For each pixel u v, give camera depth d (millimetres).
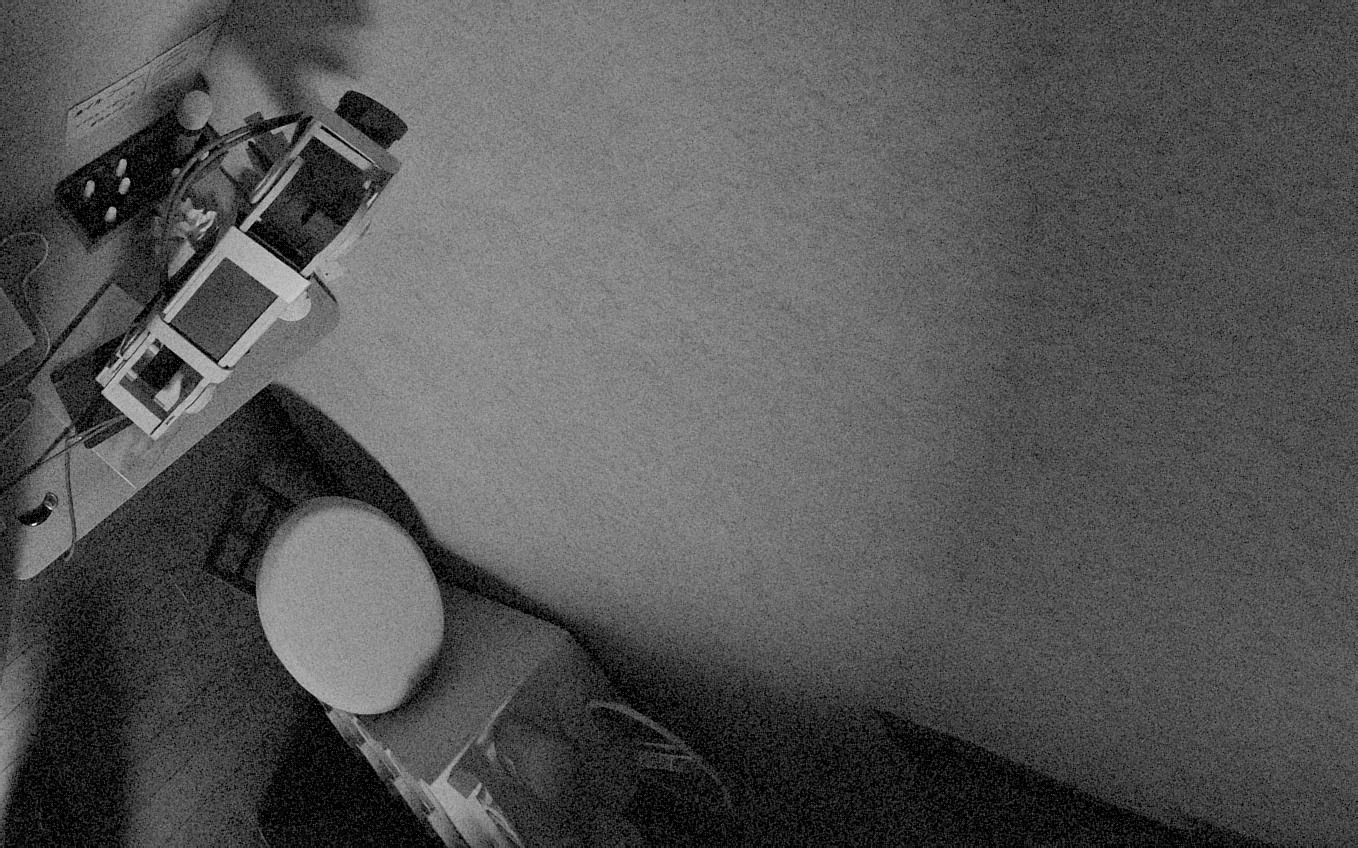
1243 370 322
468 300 787
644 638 861
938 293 405
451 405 946
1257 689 381
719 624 728
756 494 595
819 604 603
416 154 725
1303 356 304
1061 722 482
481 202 683
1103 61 306
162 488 1552
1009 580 459
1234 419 333
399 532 1137
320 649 1060
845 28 375
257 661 1421
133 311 1005
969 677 522
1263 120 280
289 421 1584
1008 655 487
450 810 899
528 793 910
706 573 702
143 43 793
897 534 508
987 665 505
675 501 683
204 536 1515
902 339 435
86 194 1045
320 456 1549
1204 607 381
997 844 512
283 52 826
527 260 673
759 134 439
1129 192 321
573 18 501
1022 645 476
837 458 515
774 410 537
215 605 1460
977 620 493
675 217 518
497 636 1065
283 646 1066
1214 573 370
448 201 723
